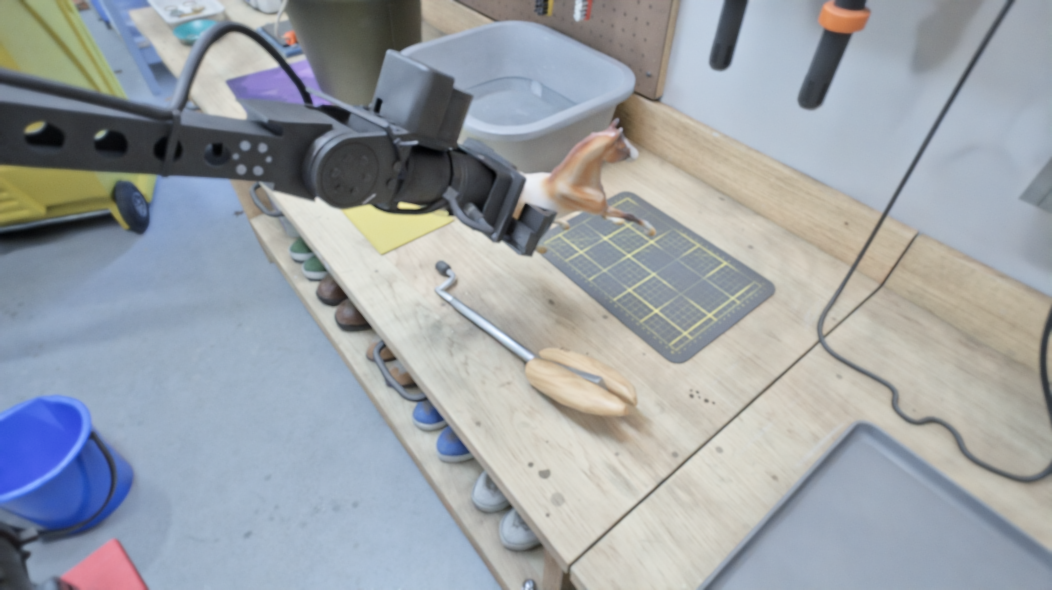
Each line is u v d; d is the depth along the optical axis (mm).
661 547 527
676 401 639
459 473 1288
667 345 693
